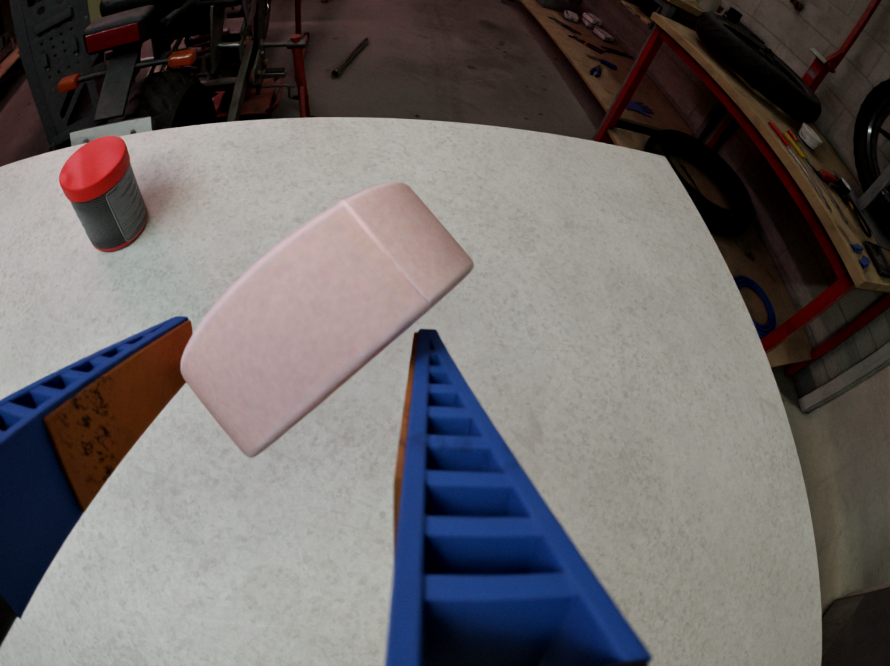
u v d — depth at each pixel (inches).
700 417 16.26
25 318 12.06
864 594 35.88
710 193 69.63
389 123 20.75
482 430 2.28
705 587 12.72
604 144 24.11
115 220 13.20
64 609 8.03
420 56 83.17
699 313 19.07
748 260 62.85
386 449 13.33
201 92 35.58
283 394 2.79
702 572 13.01
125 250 14.50
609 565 12.74
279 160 18.15
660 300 18.80
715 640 11.62
